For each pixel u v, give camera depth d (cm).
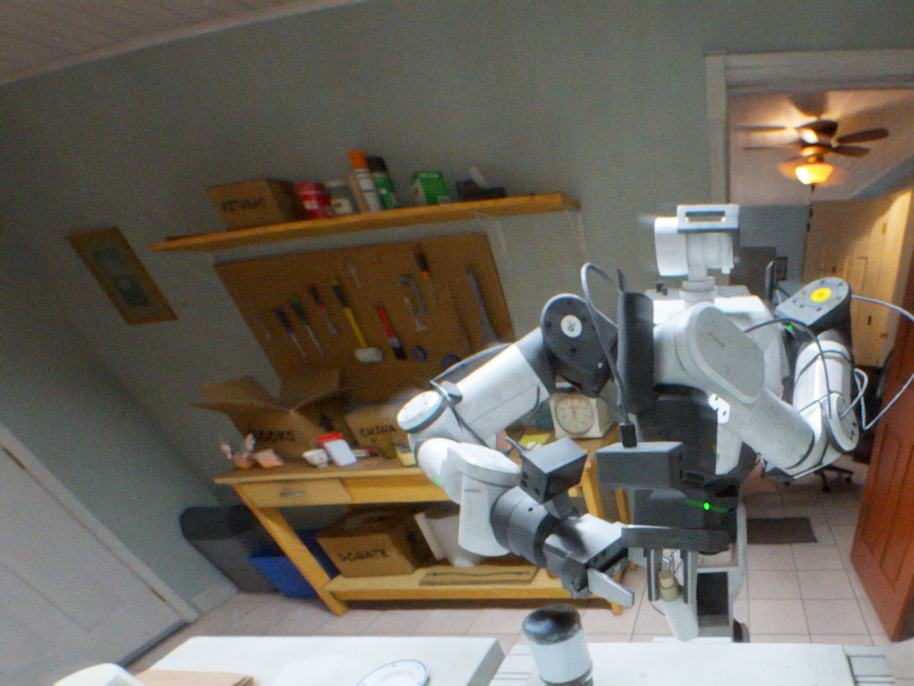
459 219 162.3
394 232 166.4
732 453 77.6
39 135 143.1
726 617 110.6
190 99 138.7
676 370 38.5
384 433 195.7
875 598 223.0
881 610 215.4
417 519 222.0
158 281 177.5
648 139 146.6
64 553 190.2
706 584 105.5
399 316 185.0
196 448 231.6
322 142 147.8
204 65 133.0
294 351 195.2
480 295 177.1
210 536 232.8
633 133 145.6
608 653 70.9
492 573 225.3
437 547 236.4
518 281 177.2
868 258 423.0
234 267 172.6
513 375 66.1
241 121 143.3
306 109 141.6
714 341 37.9
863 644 206.4
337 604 236.9
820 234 415.5
